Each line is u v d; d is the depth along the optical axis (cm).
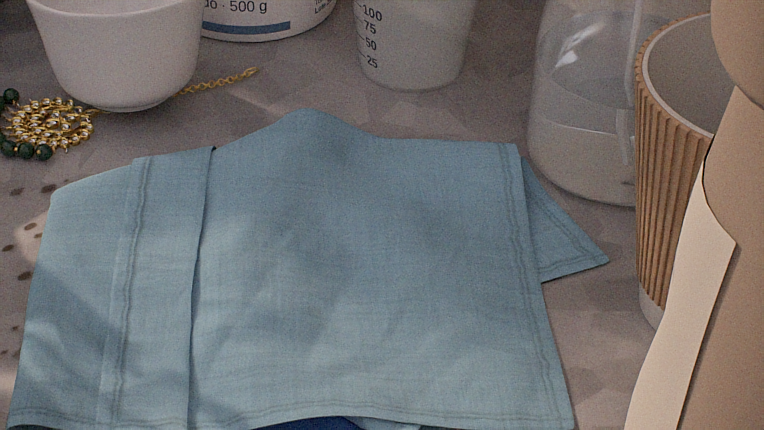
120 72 69.5
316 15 79.1
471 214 66.9
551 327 62.0
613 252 65.9
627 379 59.8
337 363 59.0
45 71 75.7
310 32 79.2
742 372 31.5
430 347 60.2
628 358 60.7
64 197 65.6
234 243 62.6
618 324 62.3
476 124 73.1
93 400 57.2
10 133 71.5
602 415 58.2
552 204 68.2
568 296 63.5
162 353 59.2
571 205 68.4
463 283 62.8
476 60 77.6
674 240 57.5
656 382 35.6
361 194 66.7
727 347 31.8
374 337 60.6
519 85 75.9
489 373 59.3
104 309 61.2
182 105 73.7
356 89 75.2
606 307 63.1
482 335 61.0
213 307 60.5
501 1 82.2
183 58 70.9
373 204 66.3
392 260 63.7
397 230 65.0
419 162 68.8
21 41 77.8
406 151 69.7
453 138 72.2
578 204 68.4
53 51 70.1
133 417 56.9
